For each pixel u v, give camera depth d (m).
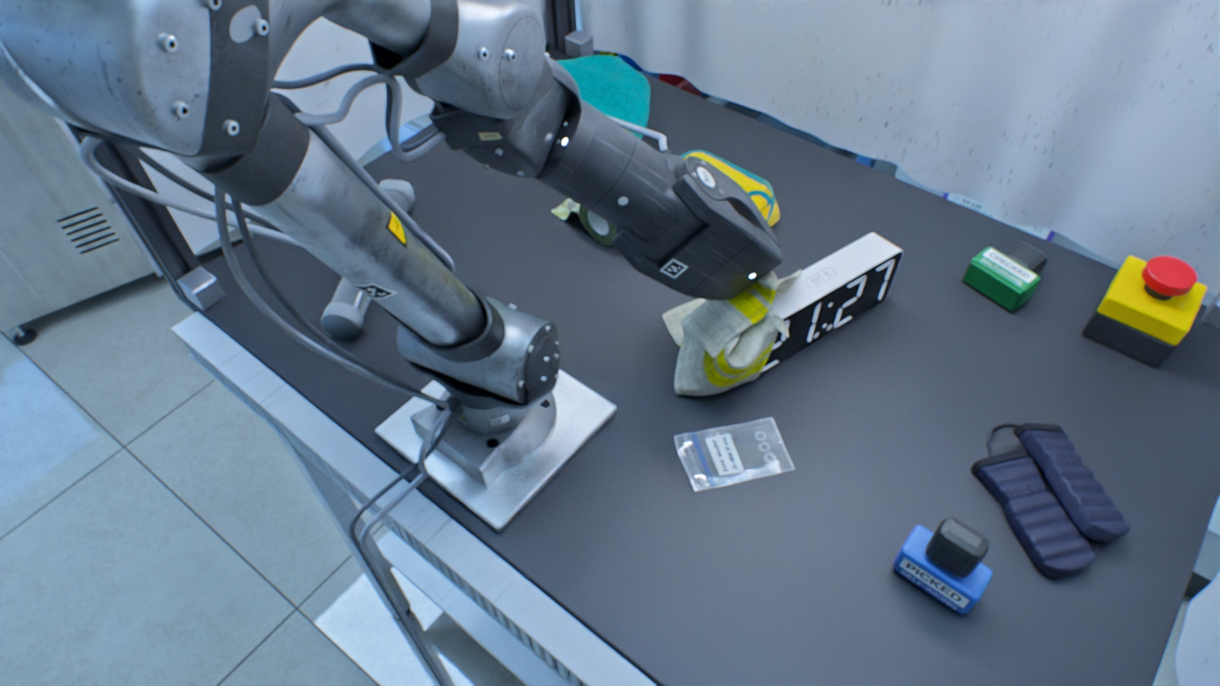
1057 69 0.734
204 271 0.787
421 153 0.490
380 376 0.578
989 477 0.633
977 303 0.774
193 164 0.321
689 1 0.959
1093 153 0.766
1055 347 0.736
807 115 0.946
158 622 1.493
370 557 0.647
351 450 0.682
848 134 0.924
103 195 1.829
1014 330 0.750
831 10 0.838
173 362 1.907
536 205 0.884
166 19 0.247
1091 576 0.592
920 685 0.544
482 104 0.459
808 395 0.706
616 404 0.704
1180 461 0.654
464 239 0.850
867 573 0.597
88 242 2.038
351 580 1.539
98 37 0.243
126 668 1.439
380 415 0.702
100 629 1.487
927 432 0.678
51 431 1.783
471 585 0.601
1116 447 0.664
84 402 1.835
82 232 1.856
